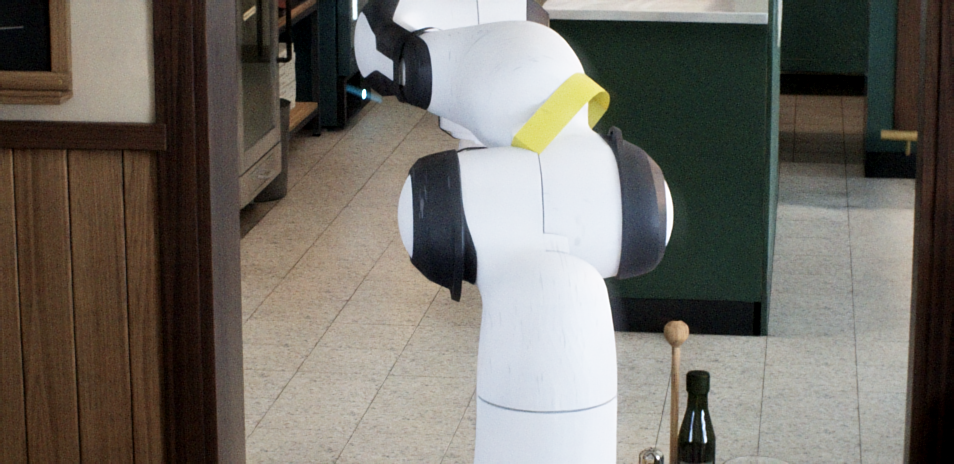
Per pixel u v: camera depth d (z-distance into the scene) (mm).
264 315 7111
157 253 4551
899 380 6431
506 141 1970
